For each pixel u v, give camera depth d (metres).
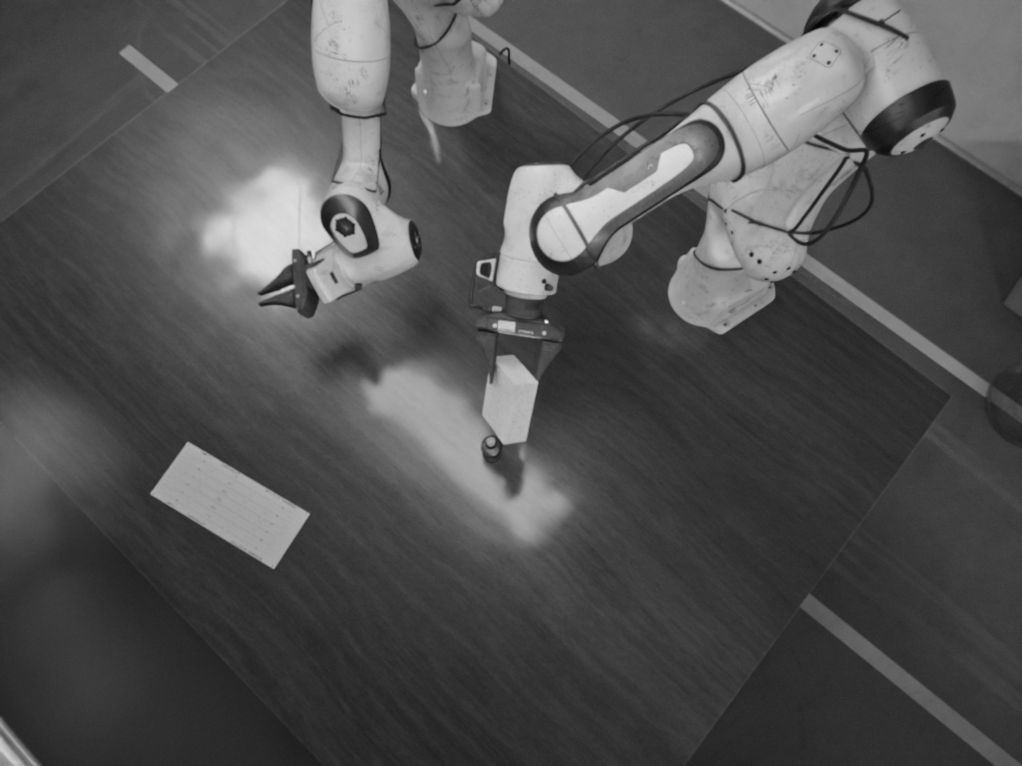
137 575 1.249
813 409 1.407
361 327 1.432
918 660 2.030
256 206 1.509
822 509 1.347
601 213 0.838
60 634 0.873
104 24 2.627
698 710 1.234
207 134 1.560
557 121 1.596
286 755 1.104
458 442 1.366
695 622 1.279
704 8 2.730
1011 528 2.153
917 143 0.819
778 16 2.648
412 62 1.634
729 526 1.332
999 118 2.373
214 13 2.656
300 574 1.284
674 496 1.347
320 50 0.972
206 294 1.444
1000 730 1.979
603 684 1.243
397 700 1.225
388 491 1.334
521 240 0.971
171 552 1.289
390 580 1.285
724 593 1.295
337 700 1.222
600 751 1.210
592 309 1.459
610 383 1.411
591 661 1.254
